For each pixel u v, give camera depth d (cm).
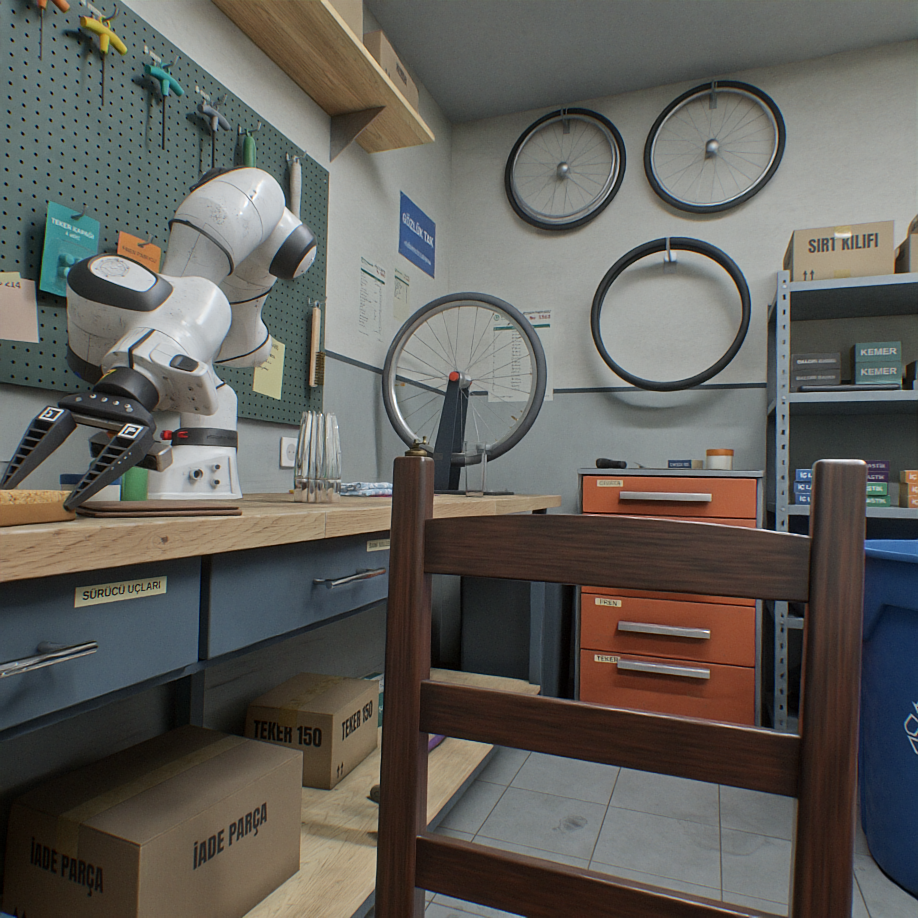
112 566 61.2
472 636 260.4
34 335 119.3
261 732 158.7
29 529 54.1
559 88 284.1
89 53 129.4
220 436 132.5
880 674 159.9
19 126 116.5
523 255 299.9
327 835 134.8
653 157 276.0
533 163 299.7
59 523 61.0
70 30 125.5
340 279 221.8
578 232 291.2
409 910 61.2
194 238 92.5
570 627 278.0
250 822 110.6
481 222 307.7
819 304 234.2
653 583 59.0
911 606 149.5
